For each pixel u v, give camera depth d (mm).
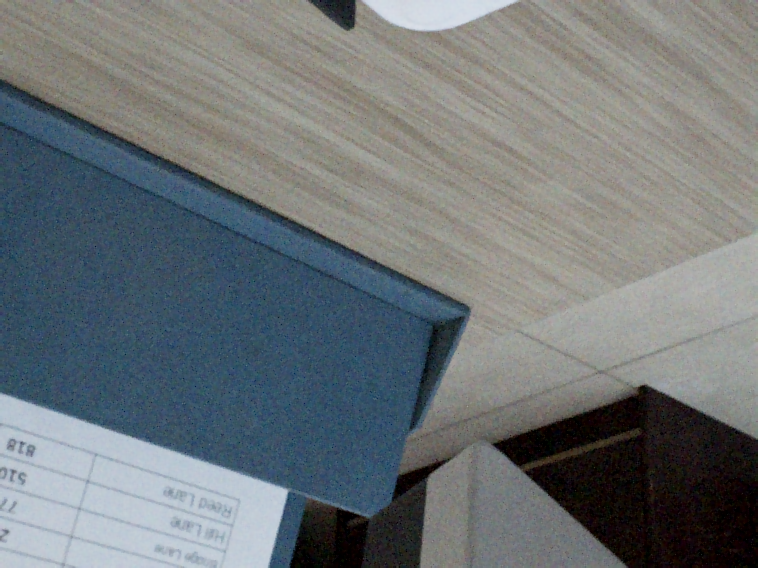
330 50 471
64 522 577
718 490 2604
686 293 2239
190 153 528
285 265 582
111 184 531
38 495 570
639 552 2428
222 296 562
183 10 455
